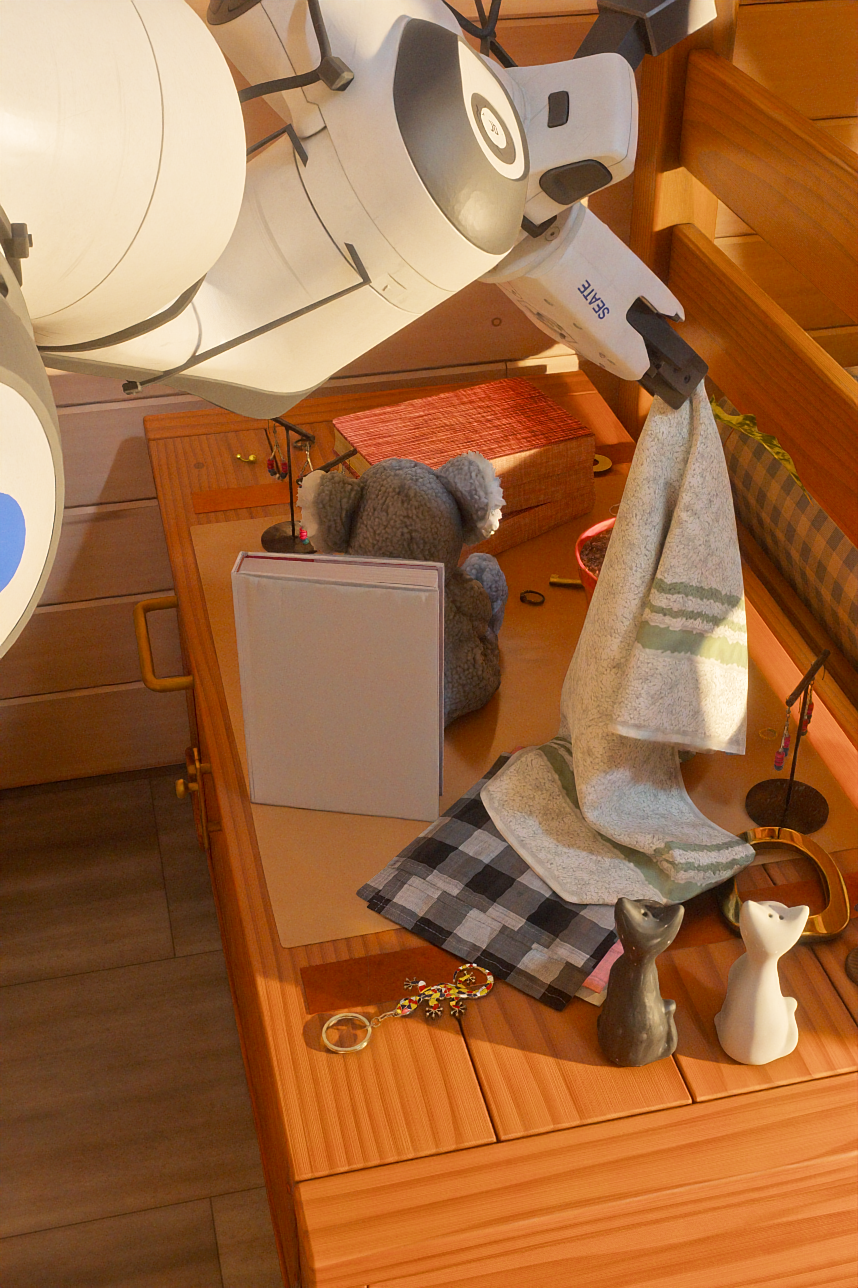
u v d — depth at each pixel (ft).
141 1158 4.909
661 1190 2.889
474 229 2.154
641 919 2.961
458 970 3.311
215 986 5.484
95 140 1.364
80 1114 5.044
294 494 4.937
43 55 1.302
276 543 4.670
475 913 3.420
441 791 3.762
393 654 3.430
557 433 4.585
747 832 3.591
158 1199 4.790
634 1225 2.911
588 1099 3.056
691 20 2.622
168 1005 5.413
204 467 5.082
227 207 1.592
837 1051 3.152
